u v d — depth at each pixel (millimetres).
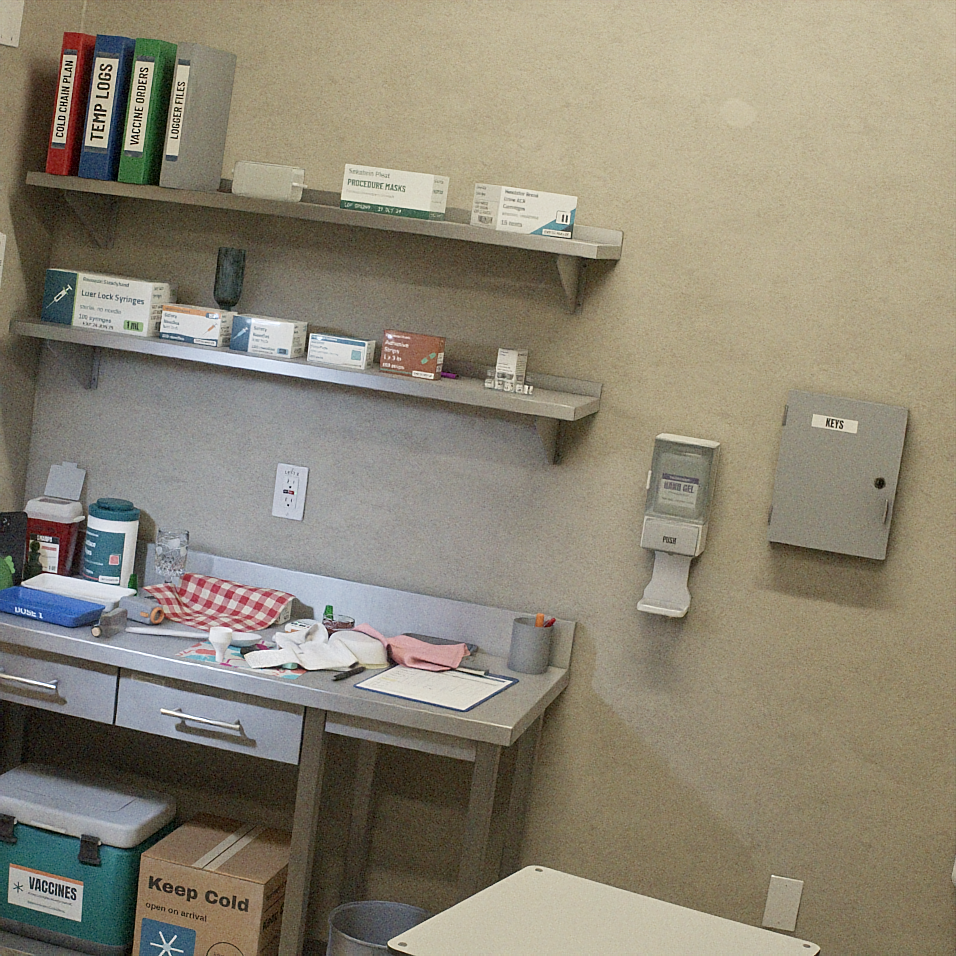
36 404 4253
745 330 3856
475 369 3989
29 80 3946
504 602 4042
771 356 3850
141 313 3944
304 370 3807
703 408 3895
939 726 3848
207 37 4061
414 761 4131
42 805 3870
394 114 3981
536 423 3742
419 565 4078
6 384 4102
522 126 3919
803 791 3932
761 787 3953
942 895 3884
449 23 3930
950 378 3766
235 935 3786
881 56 3725
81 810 3876
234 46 4048
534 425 3984
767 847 3964
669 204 3864
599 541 3979
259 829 4067
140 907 3831
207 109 3911
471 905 2585
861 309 3794
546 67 3892
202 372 4148
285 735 3643
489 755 3547
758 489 3886
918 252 3753
